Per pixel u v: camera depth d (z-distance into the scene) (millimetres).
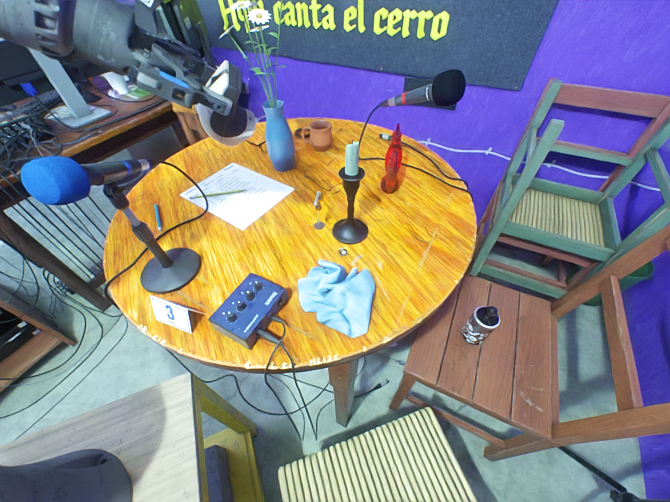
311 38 1434
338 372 629
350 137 1072
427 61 1261
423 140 1535
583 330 1323
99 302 1405
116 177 477
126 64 329
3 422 1121
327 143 975
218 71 393
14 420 1125
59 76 1114
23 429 1103
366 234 718
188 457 515
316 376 1211
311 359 516
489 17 1070
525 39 1063
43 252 1134
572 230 1114
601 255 986
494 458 969
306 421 1100
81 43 306
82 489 423
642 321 1228
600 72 1044
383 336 542
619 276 721
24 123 1070
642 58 973
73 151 1071
